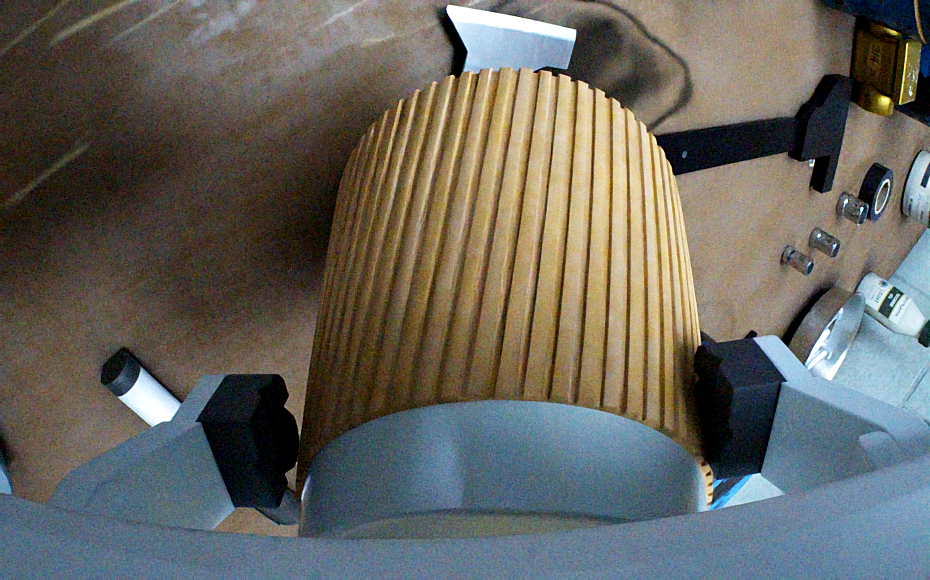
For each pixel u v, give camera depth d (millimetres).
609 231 107
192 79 176
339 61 200
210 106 184
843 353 587
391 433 81
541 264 95
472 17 208
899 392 586
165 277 205
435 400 81
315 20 188
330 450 87
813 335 502
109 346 204
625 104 277
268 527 300
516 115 126
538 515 69
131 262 195
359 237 120
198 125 185
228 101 187
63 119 156
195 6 163
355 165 147
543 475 72
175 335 219
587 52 252
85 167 168
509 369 81
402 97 221
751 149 342
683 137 305
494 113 127
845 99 371
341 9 190
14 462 197
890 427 60
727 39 294
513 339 85
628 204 116
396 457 77
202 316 221
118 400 217
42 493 212
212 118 187
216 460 84
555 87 139
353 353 95
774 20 307
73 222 175
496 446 75
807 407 73
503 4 220
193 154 189
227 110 188
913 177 564
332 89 205
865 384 615
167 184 189
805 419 74
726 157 333
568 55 237
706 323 430
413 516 71
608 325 90
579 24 242
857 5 291
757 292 455
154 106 173
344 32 196
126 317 203
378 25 200
